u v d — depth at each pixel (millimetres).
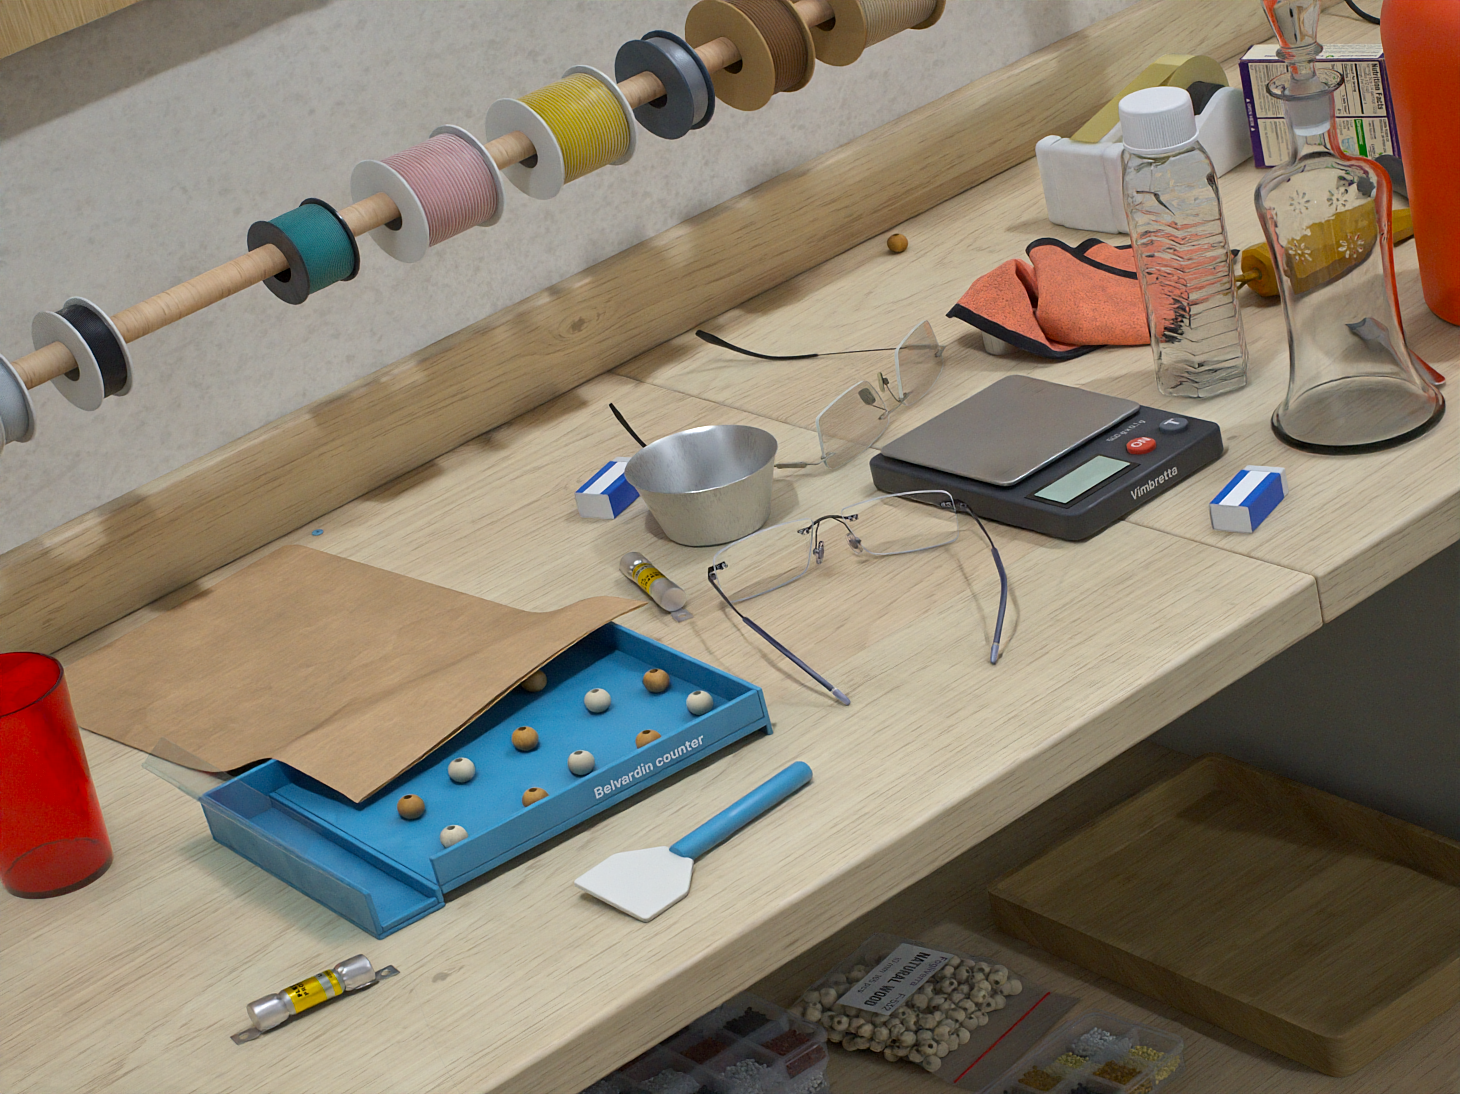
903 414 1973
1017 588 1776
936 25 2207
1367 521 1770
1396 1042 2062
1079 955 2186
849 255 2180
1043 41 2266
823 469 1932
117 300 1897
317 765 1698
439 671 1759
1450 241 1909
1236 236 2100
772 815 1632
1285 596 1723
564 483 1975
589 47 2047
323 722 1768
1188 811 2315
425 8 1971
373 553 1943
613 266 2079
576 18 2037
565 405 2065
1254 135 2169
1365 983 2116
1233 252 2065
